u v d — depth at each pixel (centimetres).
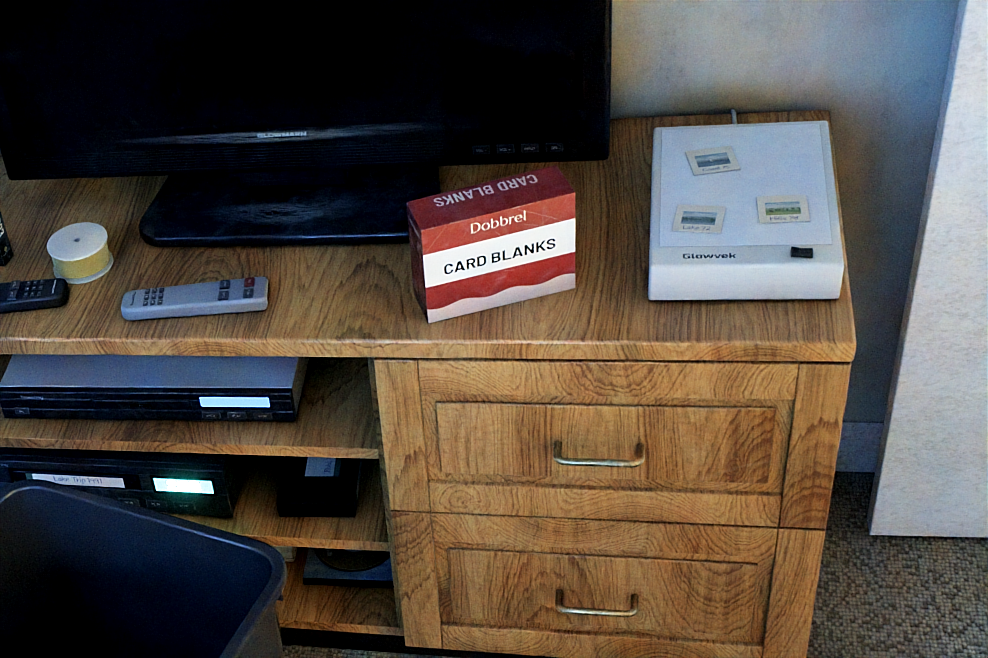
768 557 181.2
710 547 182.6
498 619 201.9
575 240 180.1
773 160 174.3
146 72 189.4
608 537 186.0
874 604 207.9
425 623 206.1
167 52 186.6
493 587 197.9
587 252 178.0
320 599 218.1
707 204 171.1
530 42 172.8
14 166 205.2
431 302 172.9
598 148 179.7
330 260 187.8
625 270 174.1
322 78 183.2
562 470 180.9
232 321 183.3
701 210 170.4
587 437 176.4
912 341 191.7
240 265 191.2
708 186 173.5
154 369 201.5
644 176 186.2
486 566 195.6
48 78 194.0
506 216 166.3
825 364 160.6
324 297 182.7
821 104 189.7
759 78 189.6
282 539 205.6
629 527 183.9
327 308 181.1
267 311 183.2
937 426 199.6
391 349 175.1
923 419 199.4
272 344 179.5
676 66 191.5
